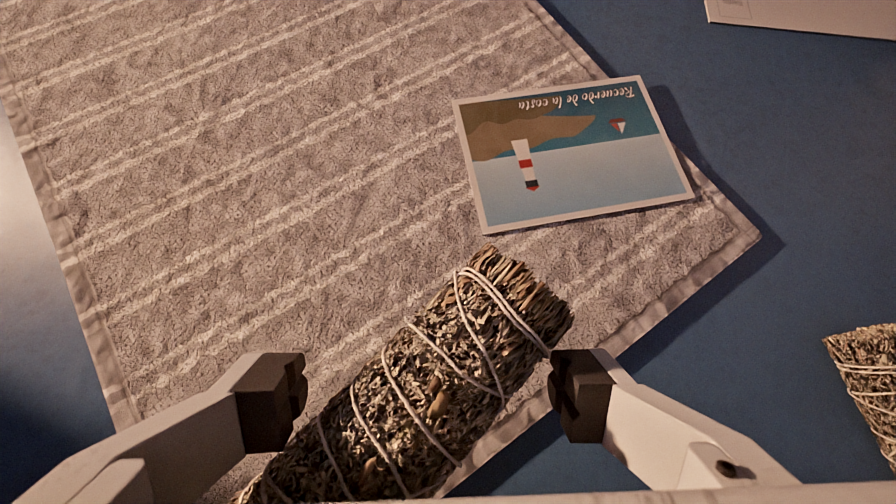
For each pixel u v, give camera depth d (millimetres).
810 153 232
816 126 239
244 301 183
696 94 245
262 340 177
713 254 202
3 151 211
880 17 274
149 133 214
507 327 78
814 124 240
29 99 218
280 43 240
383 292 187
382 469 65
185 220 196
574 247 200
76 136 211
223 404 68
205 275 187
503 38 249
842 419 179
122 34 238
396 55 241
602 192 210
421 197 206
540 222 202
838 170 228
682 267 198
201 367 172
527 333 79
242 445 73
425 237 198
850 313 197
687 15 270
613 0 272
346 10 253
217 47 237
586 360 84
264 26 245
